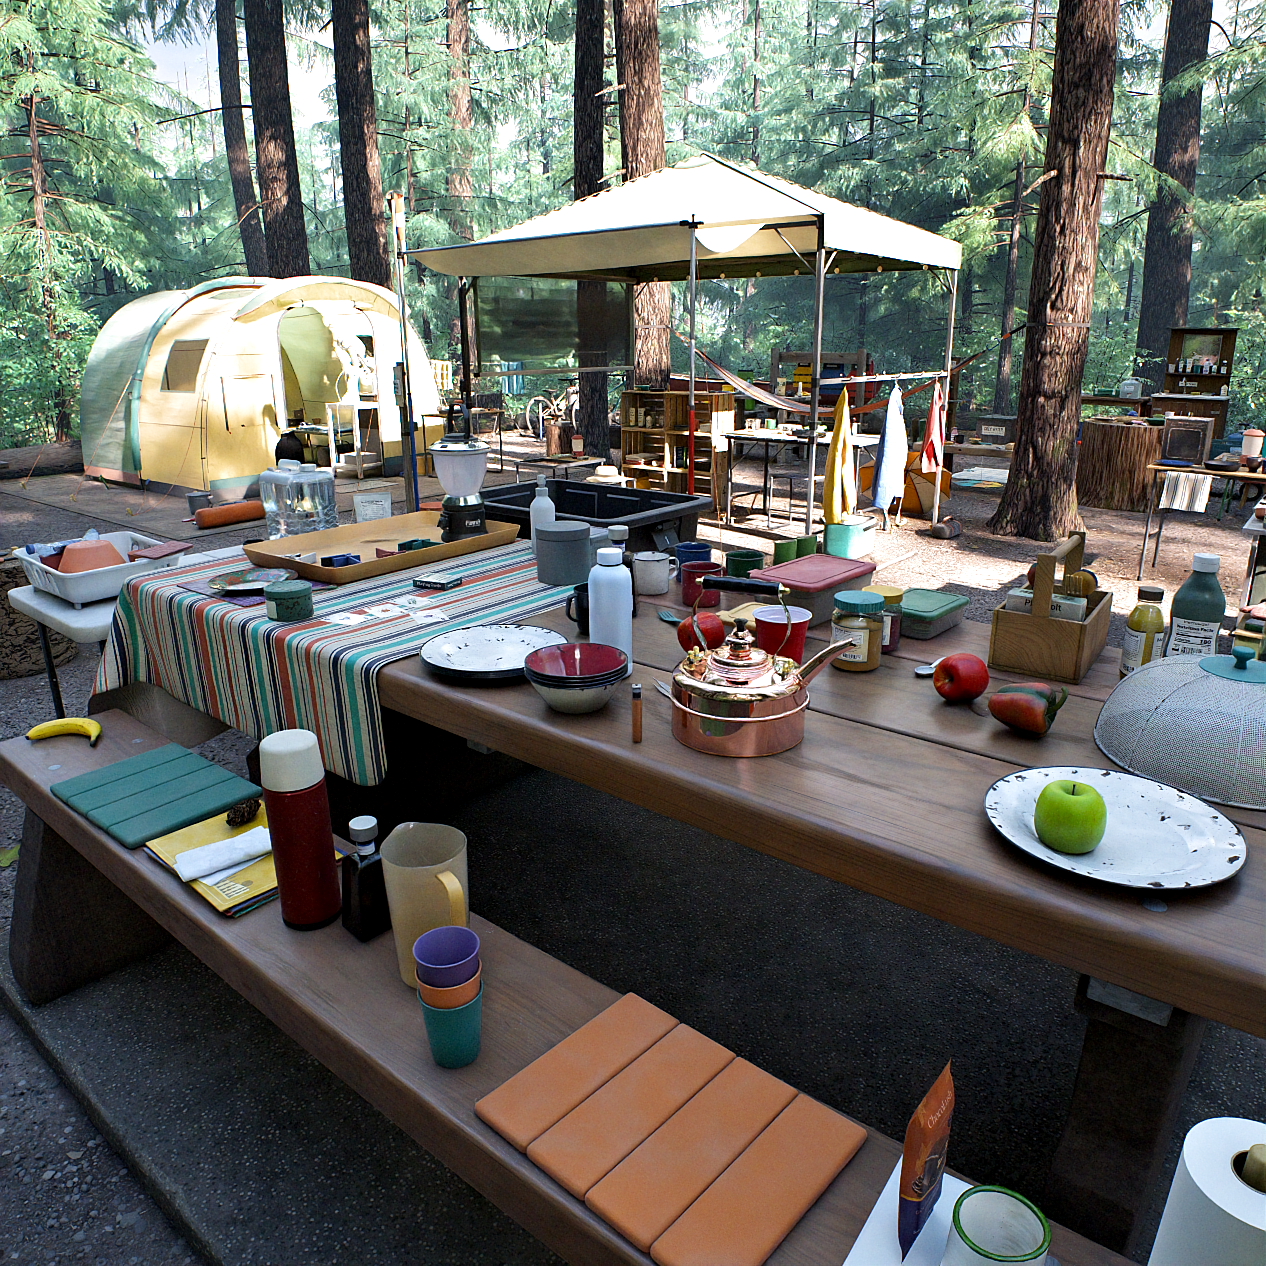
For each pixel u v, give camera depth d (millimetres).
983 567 6035
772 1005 1939
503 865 2472
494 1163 988
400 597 2008
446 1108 1050
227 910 1407
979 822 1062
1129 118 17178
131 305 10223
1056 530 6888
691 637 1607
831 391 12273
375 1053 1133
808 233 6876
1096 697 1429
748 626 1636
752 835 1132
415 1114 1080
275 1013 1281
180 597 2028
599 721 1356
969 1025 1868
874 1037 1841
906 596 1799
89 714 2252
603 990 1249
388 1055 1130
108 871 1632
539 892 2350
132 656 2250
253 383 8708
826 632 1757
